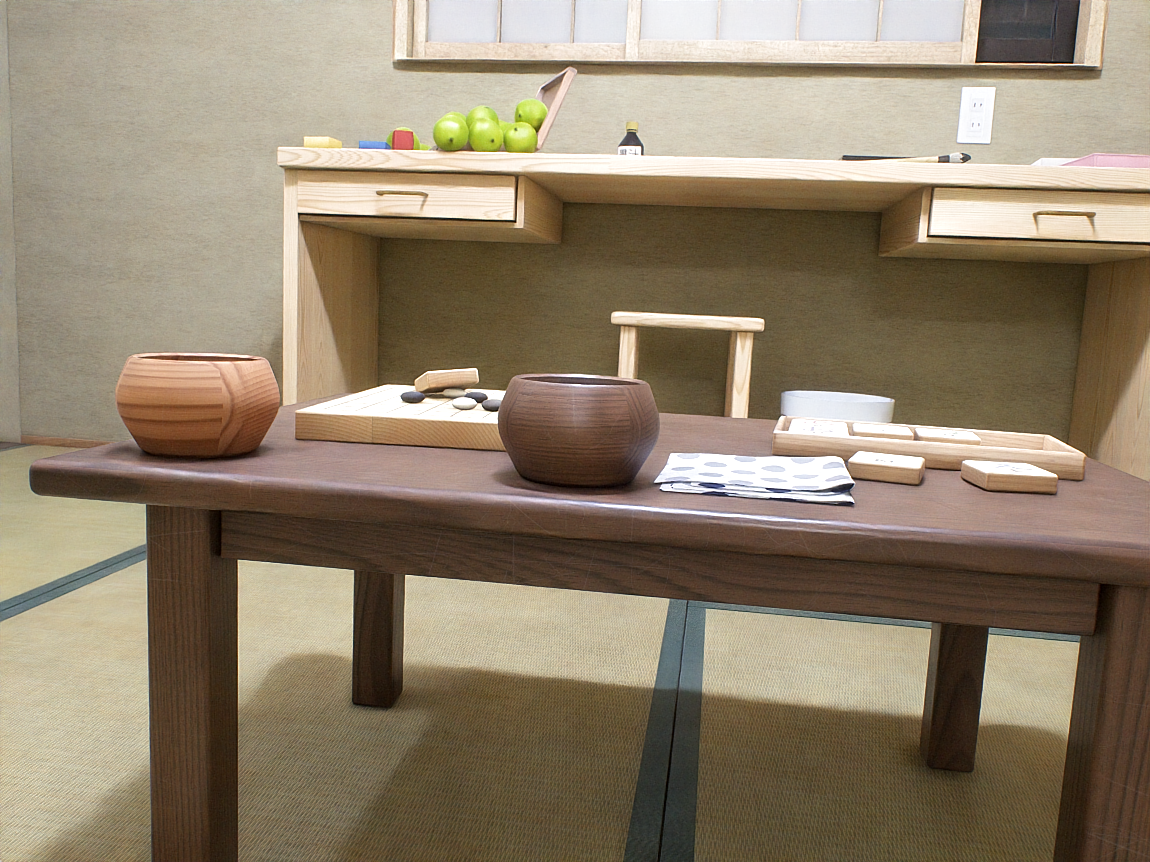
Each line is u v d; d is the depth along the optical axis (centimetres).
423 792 85.6
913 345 219.2
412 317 236.2
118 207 244.1
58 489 58.7
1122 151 207.4
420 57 228.7
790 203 207.4
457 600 140.5
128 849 74.9
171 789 65.1
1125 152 207.4
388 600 100.8
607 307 228.6
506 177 180.7
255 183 237.8
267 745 93.0
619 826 81.5
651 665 118.6
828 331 221.6
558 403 56.1
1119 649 54.5
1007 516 55.5
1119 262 194.9
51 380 253.3
